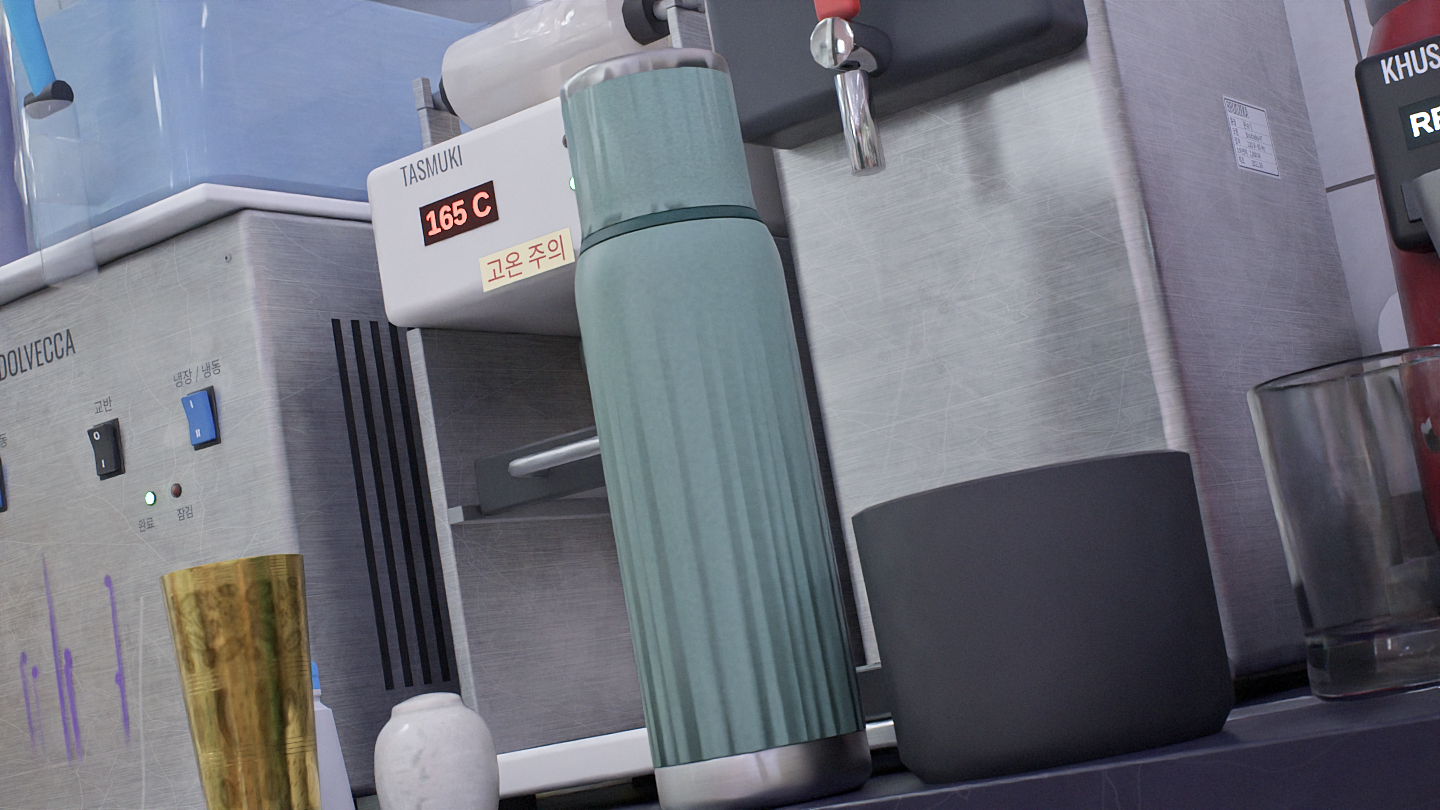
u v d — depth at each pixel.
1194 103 1.189
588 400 1.471
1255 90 1.275
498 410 1.393
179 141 1.355
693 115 0.931
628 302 0.912
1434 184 1.032
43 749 1.428
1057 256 1.117
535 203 1.275
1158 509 0.818
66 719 1.417
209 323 1.354
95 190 1.367
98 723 1.399
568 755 1.233
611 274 0.917
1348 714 0.793
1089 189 1.108
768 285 0.926
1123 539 0.807
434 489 1.338
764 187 1.279
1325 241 1.313
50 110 1.365
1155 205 1.110
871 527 0.844
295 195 1.380
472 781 1.053
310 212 1.389
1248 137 1.245
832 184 1.195
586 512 1.422
